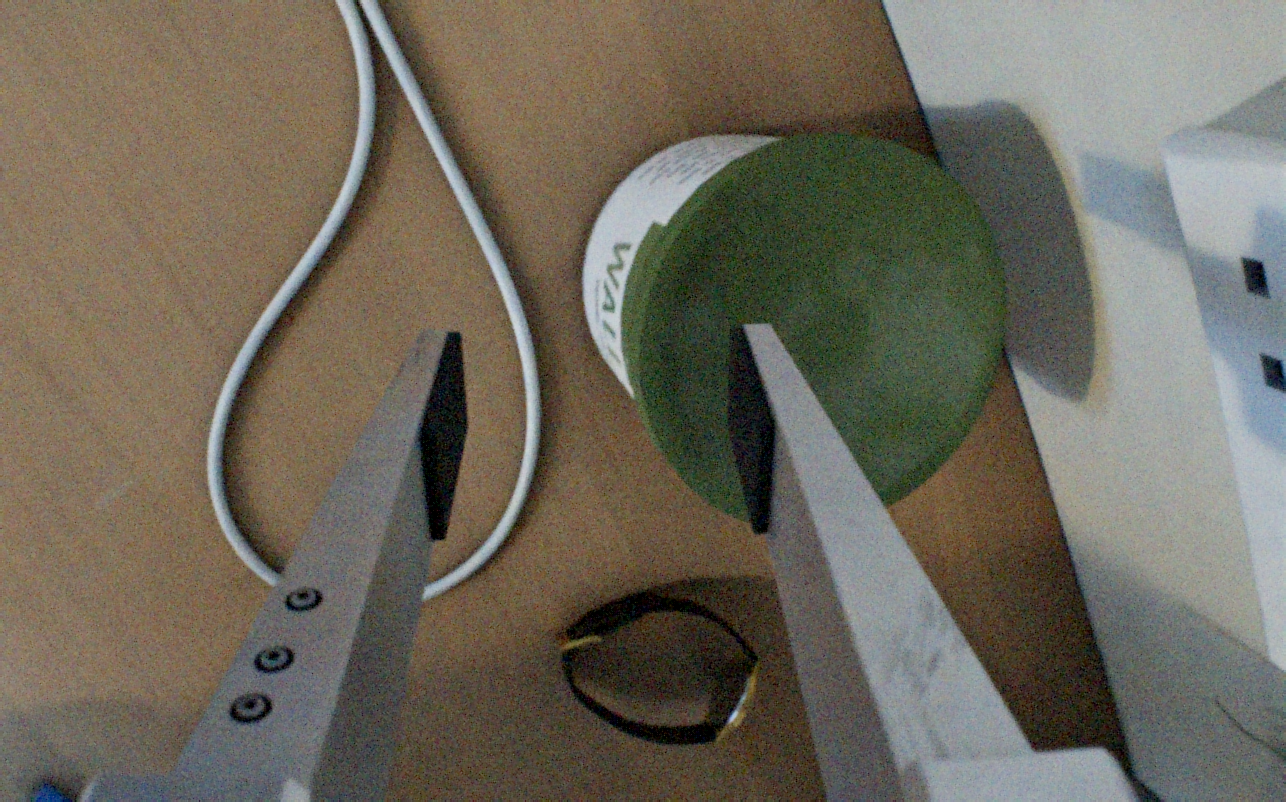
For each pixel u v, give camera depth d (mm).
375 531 112
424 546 137
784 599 133
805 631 119
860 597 102
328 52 295
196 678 342
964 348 290
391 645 113
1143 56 243
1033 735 469
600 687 390
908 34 338
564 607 375
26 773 333
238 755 82
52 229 286
